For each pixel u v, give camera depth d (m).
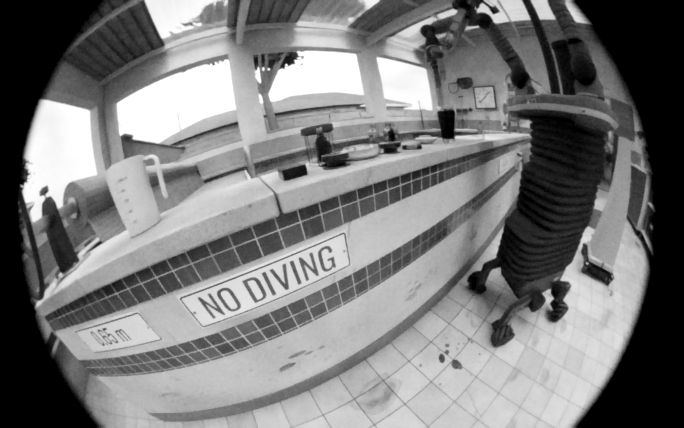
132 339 0.219
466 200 0.749
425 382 0.541
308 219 0.390
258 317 0.396
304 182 0.345
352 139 3.178
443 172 0.586
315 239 0.415
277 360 0.468
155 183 0.881
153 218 0.301
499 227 1.298
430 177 0.554
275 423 0.441
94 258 0.191
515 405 0.240
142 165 0.268
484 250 1.167
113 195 0.215
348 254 0.469
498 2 0.797
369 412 0.475
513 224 0.558
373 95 3.406
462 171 0.660
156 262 0.235
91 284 0.141
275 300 0.403
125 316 0.210
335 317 0.525
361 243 0.485
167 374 0.284
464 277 1.026
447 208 0.667
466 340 0.653
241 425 0.404
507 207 1.357
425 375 0.571
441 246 0.726
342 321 0.547
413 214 0.561
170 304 0.279
